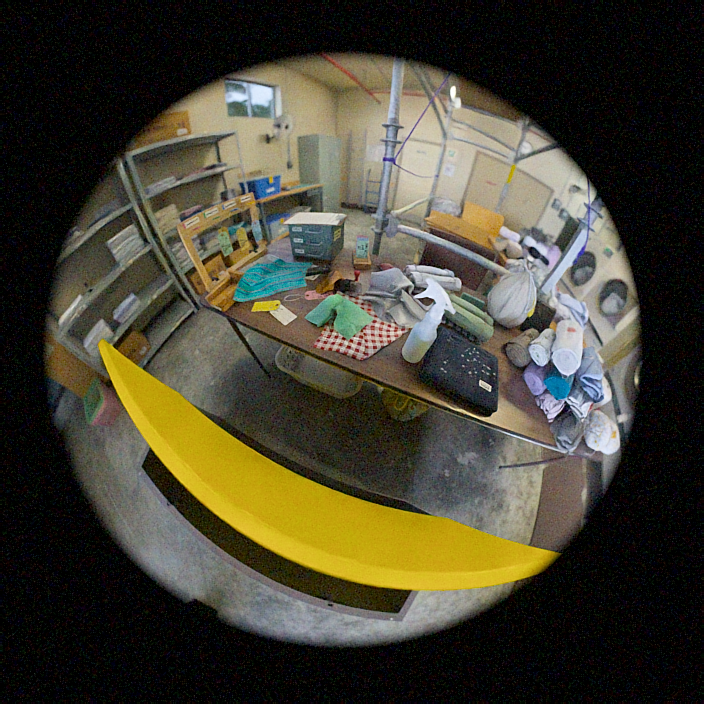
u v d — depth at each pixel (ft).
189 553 1.587
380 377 1.760
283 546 0.451
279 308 2.269
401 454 3.369
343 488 2.380
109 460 2.171
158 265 4.294
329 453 3.380
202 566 1.480
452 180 8.291
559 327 1.535
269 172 6.484
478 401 1.453
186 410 1.681
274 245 3.431
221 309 2.185
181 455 0.644
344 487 2.503
